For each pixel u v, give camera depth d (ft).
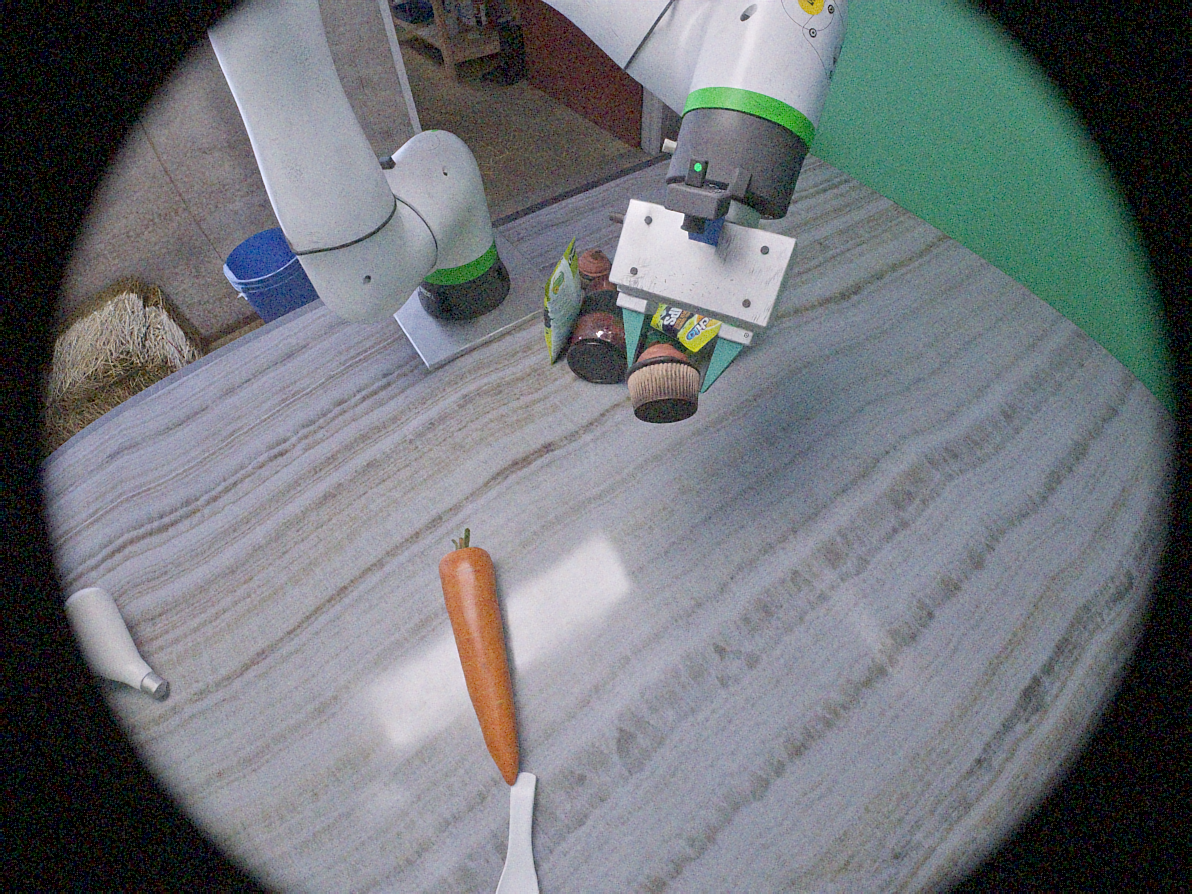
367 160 1.509
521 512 2.041
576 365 2.316
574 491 2.091
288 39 1.102
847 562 1.909
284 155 1.328
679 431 2.250
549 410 2.321
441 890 1.341
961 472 2.117
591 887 1.355
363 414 2.319
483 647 1.600
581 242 3.002
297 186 1.403
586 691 1.675
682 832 1.438
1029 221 2.587
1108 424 2.250
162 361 4.507
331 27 4.502
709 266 1.224
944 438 2.215
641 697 1.663
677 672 1.706
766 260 1.172
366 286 1.752
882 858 1.361
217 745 1.538
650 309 1.380
